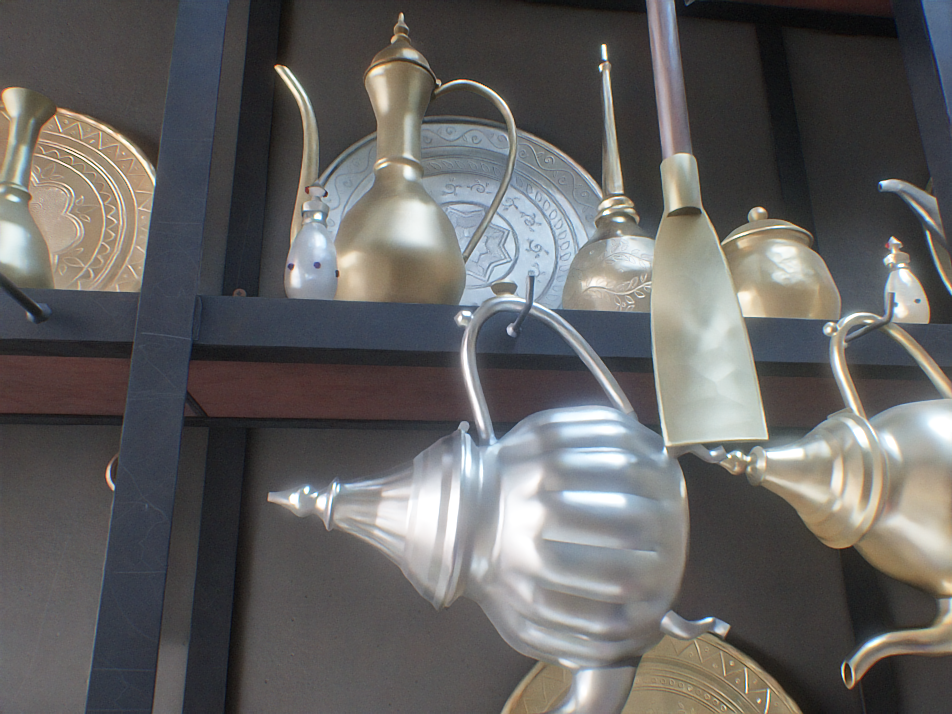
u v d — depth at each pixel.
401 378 0.495
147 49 0.711
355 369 0.474
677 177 0.373
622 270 0.533
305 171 0.555
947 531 0.369
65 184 0.646
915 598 0.654
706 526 0.647
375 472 0.620
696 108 0.784
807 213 0.757
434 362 0.452
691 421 0.320
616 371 0.476
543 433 0.351
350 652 0.575
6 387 0.500
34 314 0.398
